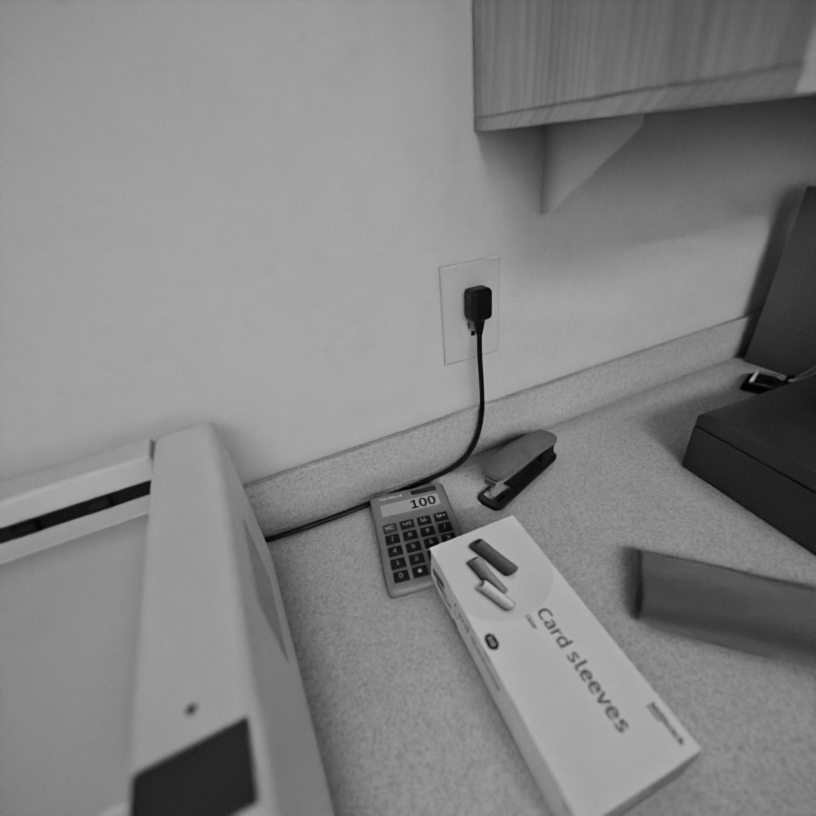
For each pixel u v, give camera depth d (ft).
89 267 1.188
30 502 1.119
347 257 1.470
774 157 2.111
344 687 1.274
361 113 1.290
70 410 1.333
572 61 1.028
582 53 0.997
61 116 1.032
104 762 0.647
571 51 1.022
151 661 0.697
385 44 1.236
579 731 0.983
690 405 2.324
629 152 1.748
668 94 0.855
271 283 1.406
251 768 0.560
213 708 0.628
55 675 0.802
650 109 0.896
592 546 1.614
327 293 1.499
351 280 1.513
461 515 1.806
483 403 1.939
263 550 1.435
